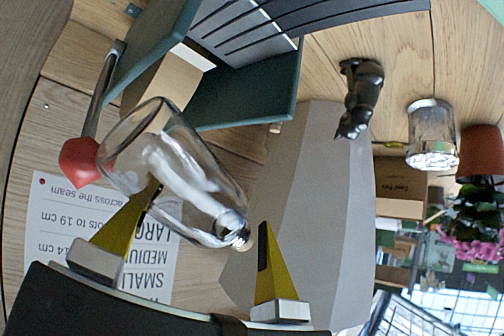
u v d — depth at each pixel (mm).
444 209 364
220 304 530
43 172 244
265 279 112
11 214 201
